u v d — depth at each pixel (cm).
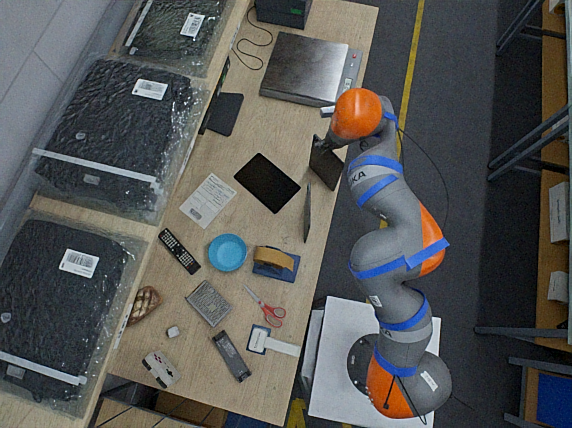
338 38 161.1
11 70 63.5
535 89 258.1
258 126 146.8
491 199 231.0
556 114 176.0
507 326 205.9
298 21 158.1
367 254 74.4
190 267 126.5
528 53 268.7
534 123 248.9
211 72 80.4
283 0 149.4
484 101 254.9
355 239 223.6
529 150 193.1
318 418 192.1
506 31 257.9
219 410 162.9
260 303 123.4
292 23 160.1
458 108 253.2
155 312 123.8
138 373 117.6
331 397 123.6
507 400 193.4
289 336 120.9
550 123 181.1
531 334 155.8
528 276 214.9
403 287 81.1
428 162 239.8
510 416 183.6
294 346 92.7
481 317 207.7
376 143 244.8
